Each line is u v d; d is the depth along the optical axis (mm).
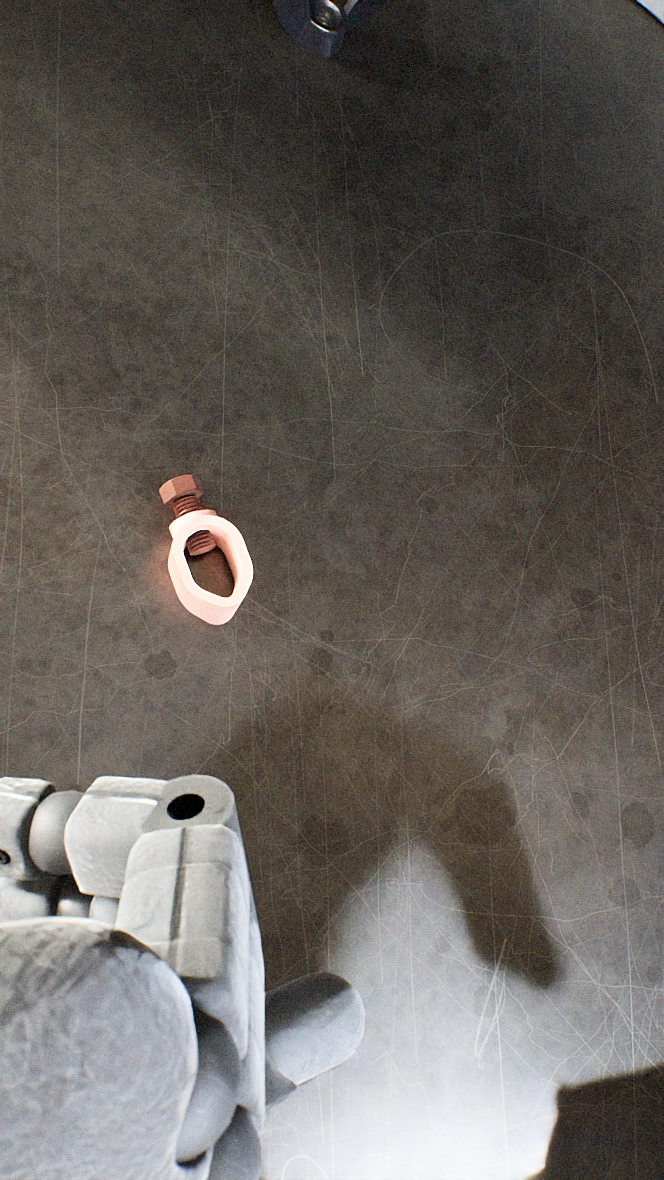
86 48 315
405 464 324
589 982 308
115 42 319
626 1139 301
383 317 333
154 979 95
